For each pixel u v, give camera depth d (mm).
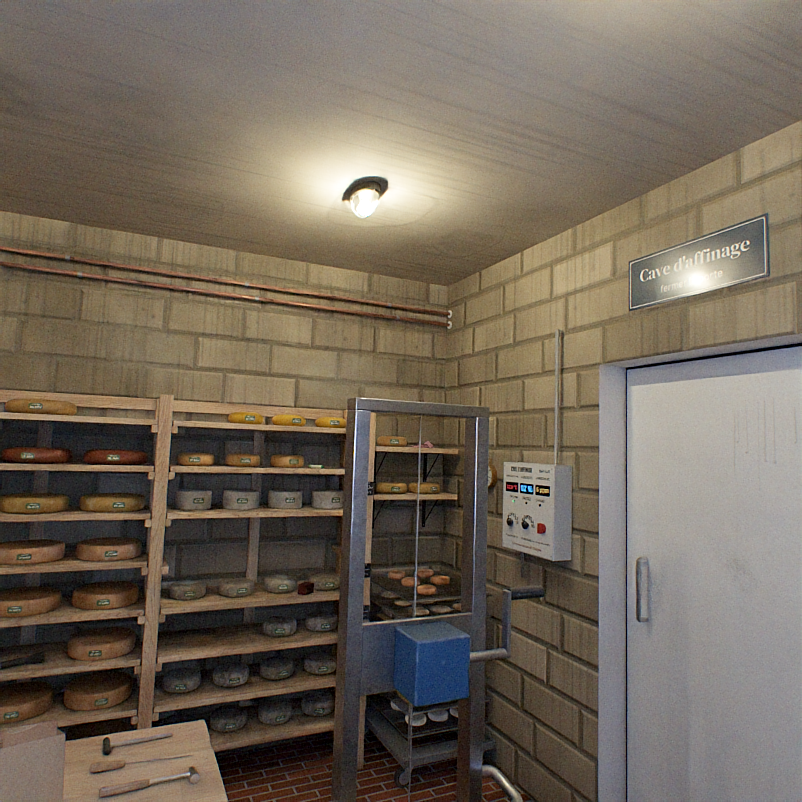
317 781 2939
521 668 2983
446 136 2063
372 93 1827
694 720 2256
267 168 2348
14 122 2067
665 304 2326
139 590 3040
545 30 1529
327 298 3585
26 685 2689
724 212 2118
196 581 2993
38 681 2828
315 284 3558
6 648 2742
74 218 2955
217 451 3251
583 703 2581
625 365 2630
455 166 2279
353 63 1687
